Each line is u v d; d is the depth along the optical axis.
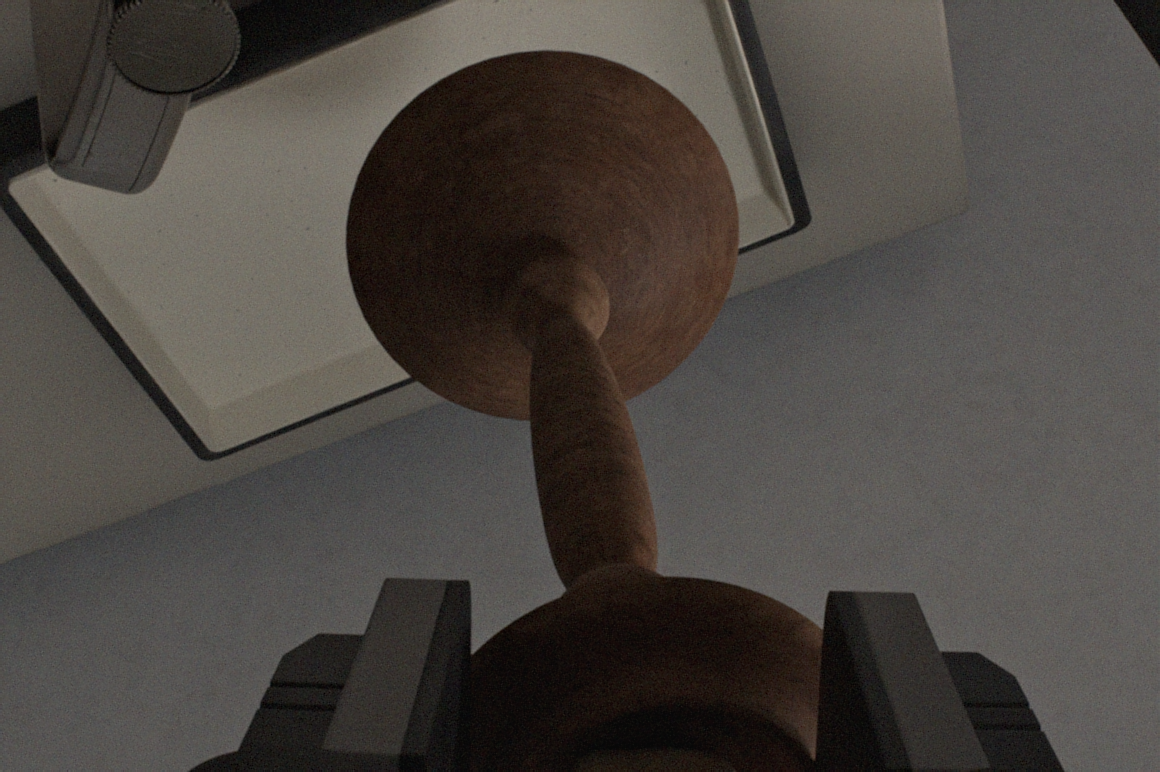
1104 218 0.593
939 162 0.560
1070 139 0.616
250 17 0.453
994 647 0.515
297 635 0.575
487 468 0.595
